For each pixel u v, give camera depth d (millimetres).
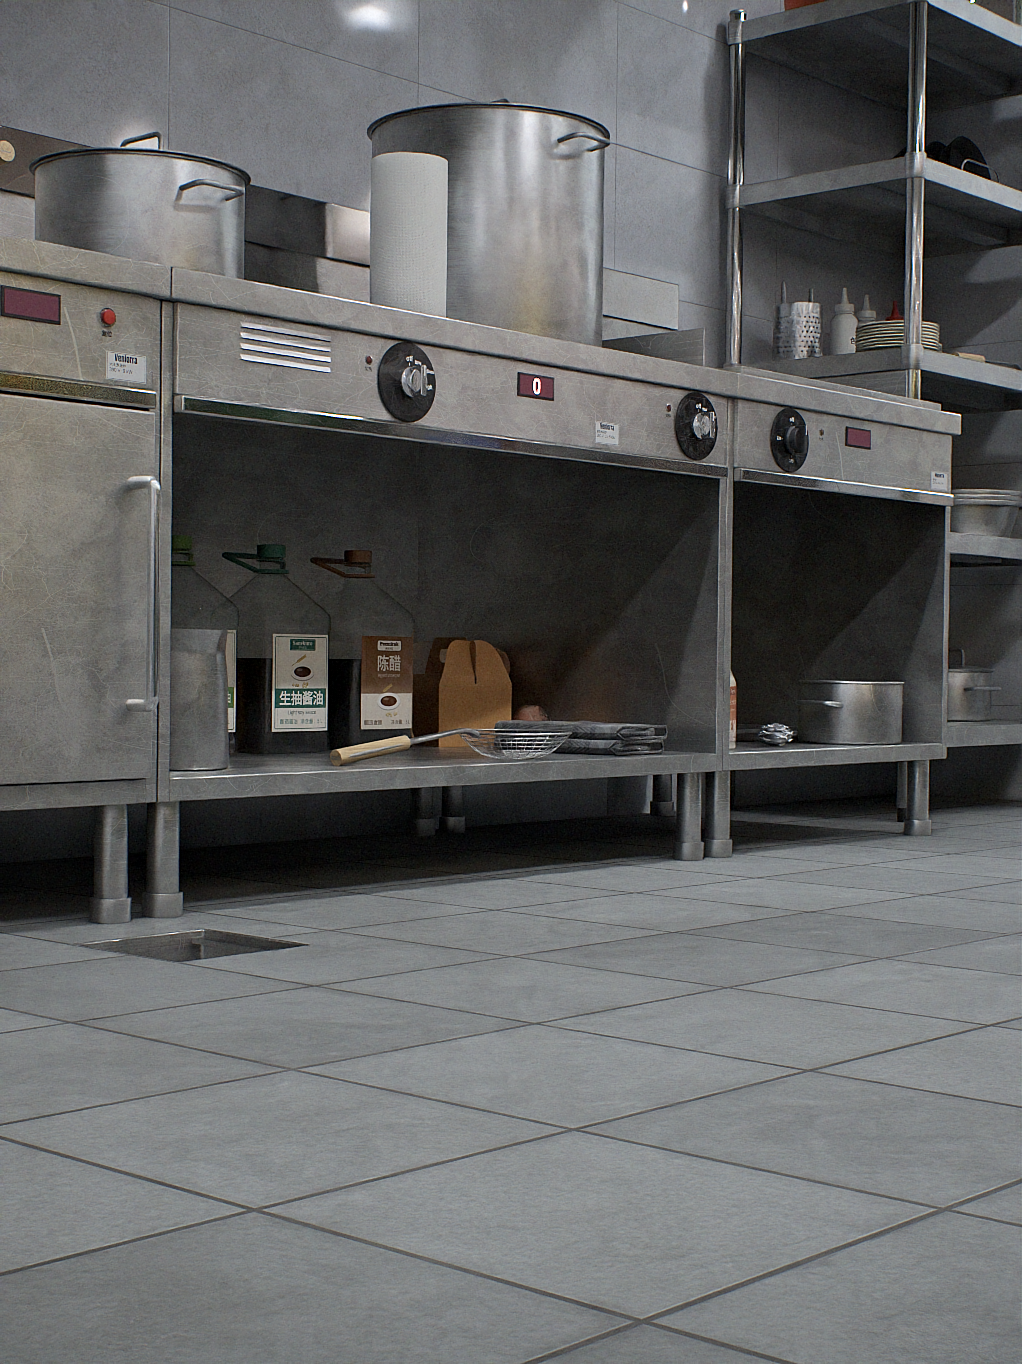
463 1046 1783
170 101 3499
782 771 4894
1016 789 5083
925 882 3157
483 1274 1126
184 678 2745
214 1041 1792
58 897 2830
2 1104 1535
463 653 3616
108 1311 1056
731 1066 1710
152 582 2495
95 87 3384
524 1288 1102
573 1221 1234
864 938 2510
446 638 3726
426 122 3334
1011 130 5085
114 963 2235
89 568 2483
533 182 3325
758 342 4785
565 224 3358
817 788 5006
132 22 3437
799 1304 1081
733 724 3628
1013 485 5085
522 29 4156
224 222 2895
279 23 3677
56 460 2444
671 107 4523
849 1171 1363
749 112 4740
